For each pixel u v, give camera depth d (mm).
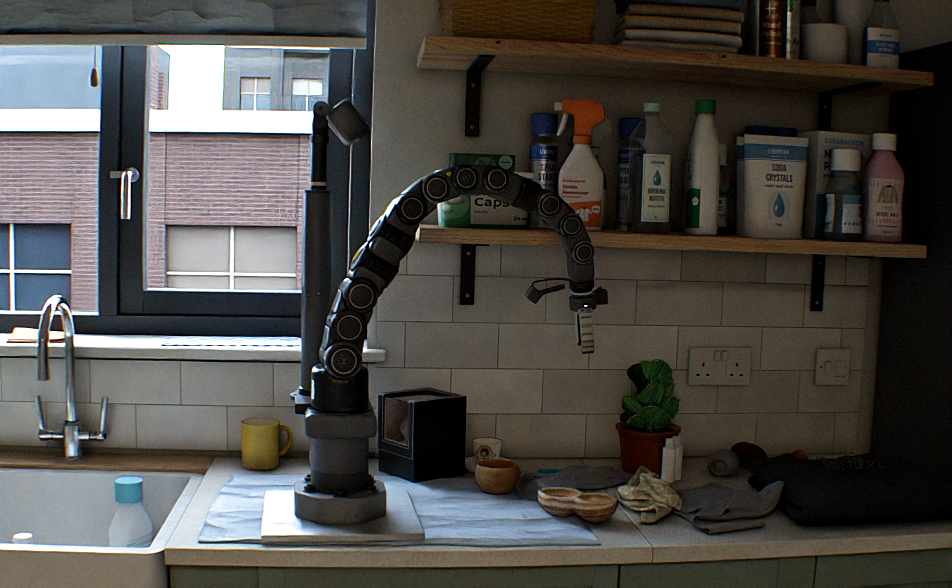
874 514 1822
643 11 2021
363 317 1752
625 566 1739
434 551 1673
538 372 2288
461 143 2222
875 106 2329
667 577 1752
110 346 2150
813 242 2042
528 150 2241
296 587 1673
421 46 2021
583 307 1924
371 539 1693
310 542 1676
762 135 2091
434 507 1907
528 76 2223
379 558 1663
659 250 2292
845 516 1816
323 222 1828
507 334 2270
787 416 2375
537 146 2159
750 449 2254
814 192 2145
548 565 1701
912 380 2193
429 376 2259
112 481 2070
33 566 1594
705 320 2323
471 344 2263
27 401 2155
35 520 2056
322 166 1827
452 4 1942
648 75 2168
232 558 1633
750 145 2087
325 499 1727
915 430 2173
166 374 2188
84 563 1604
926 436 2126
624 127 2186
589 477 2111
